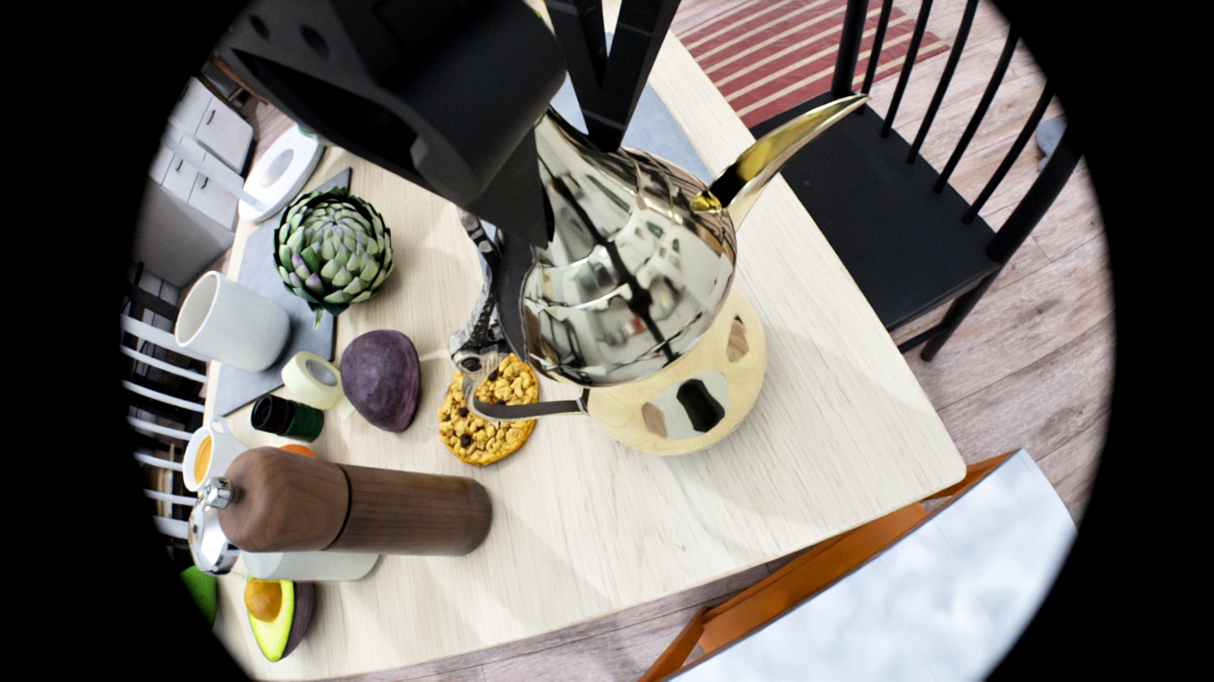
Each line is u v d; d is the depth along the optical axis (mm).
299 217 333
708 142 368
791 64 1336
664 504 270
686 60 417
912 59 515
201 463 387
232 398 453
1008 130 1020
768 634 371
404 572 309
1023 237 461
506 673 938
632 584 258
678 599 891
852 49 607
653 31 96
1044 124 964
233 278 566
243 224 619
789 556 855
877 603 352
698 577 248
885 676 327
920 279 539
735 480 262
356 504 204
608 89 115
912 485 229
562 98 446
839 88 671
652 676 449
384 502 220
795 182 652
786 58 1353
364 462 360
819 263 296
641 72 107
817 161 654
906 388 249
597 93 118
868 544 696
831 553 710
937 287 528
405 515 231
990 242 511
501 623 273
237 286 393
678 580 251
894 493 231
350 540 203
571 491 293
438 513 255
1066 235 879
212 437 372
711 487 265
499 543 295
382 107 72
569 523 285
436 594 295
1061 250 873
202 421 1377
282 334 427
